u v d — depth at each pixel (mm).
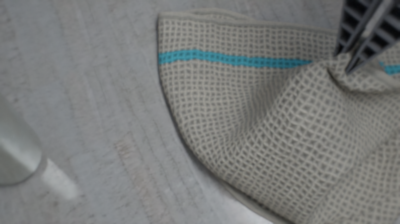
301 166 426
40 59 547
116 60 546
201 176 507
